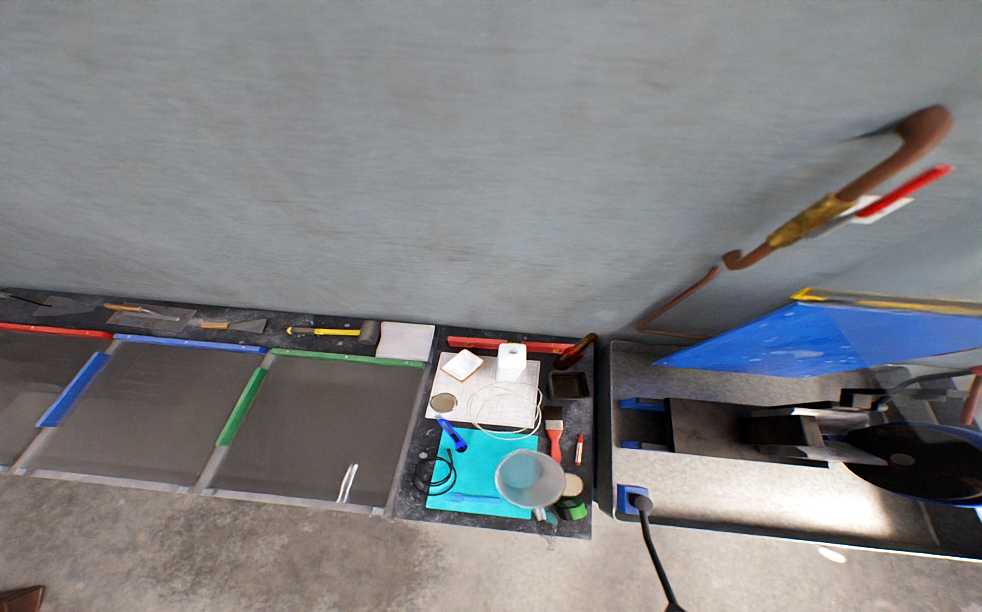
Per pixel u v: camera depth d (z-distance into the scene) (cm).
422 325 84.4
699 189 34.6
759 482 72.4
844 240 40.0
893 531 68.1
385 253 53.8
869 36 21.1
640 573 124.5
